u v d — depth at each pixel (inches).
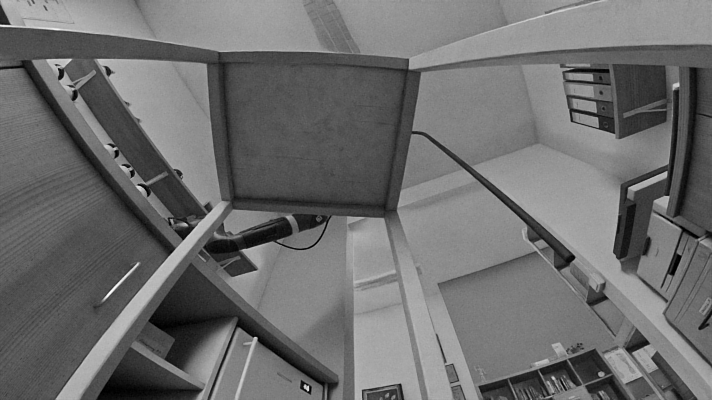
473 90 78.94
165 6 63.52
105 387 24.05
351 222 90.04
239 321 30.65
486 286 168.51
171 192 51.57
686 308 21.95
